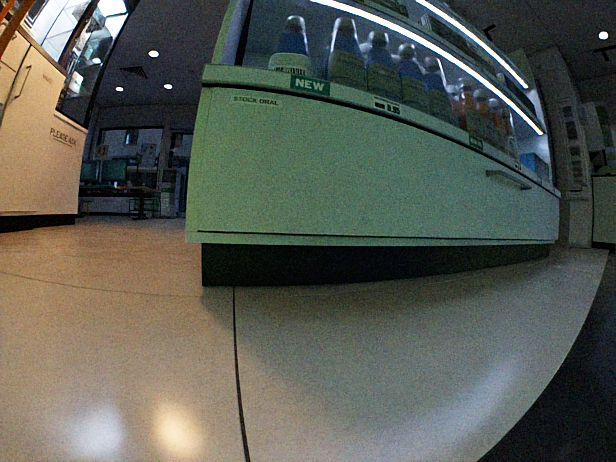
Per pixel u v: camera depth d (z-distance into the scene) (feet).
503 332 0.599
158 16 6.291
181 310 0.768
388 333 0.700
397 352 0.578
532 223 1.884
